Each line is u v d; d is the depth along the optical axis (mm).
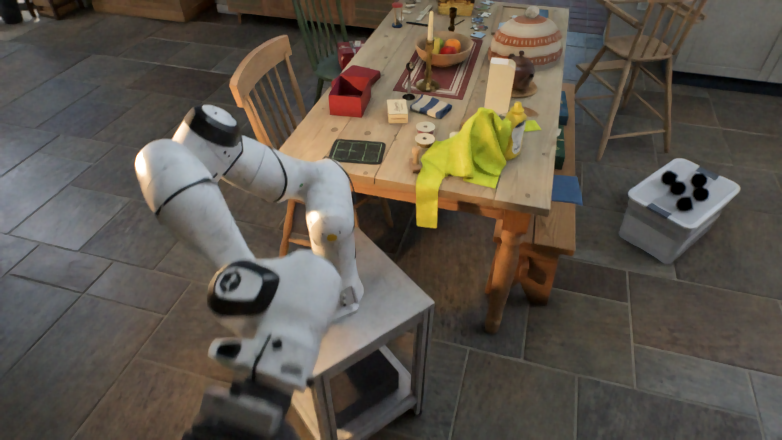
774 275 2312
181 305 2181
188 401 1855
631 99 3509
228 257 842
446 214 2620
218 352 641
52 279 2289
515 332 2080
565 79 3732
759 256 2400
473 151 1586
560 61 2214
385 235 2503
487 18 2581
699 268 2343
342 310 1372
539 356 1997
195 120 916
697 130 3216
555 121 1846
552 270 2043
